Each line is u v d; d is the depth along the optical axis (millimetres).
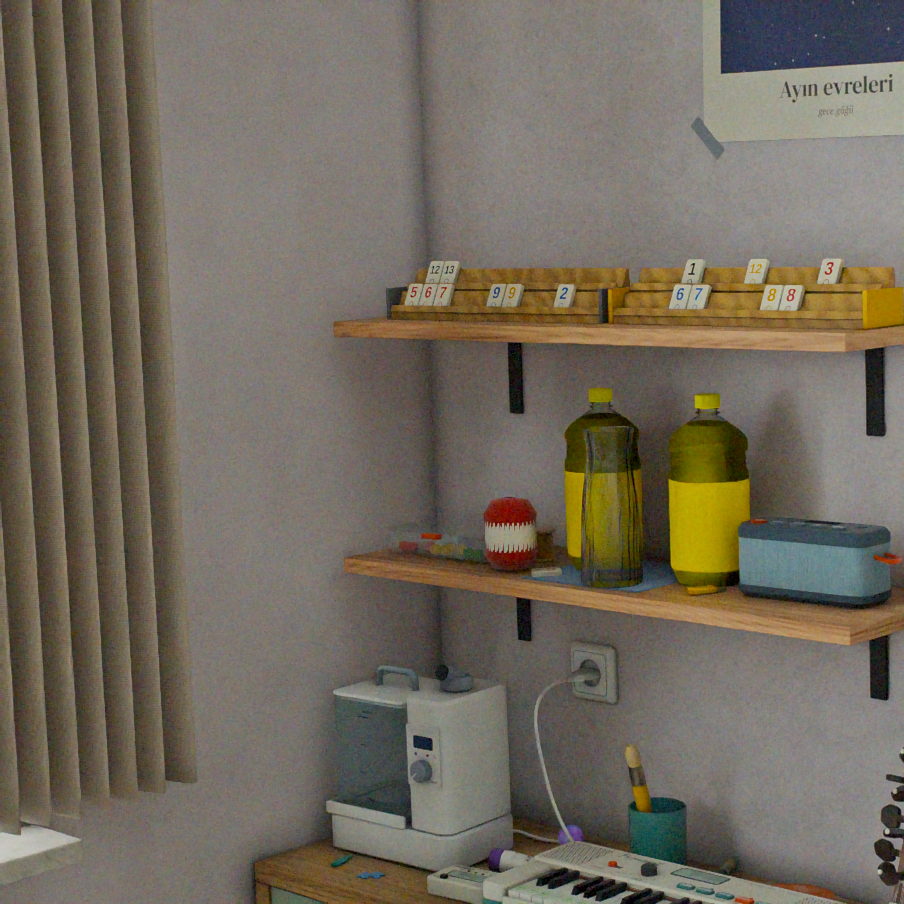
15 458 2552
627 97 2928
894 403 2681
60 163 2565
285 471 3067
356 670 3190
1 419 2559
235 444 2999
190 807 2982
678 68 2861
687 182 2872
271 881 3027
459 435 3234
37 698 2582
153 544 2744
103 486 2650
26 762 2608
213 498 2977
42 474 2589
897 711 2731
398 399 3217
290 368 3062
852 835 2804
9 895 2779
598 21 2949
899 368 2670
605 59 2948
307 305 3078
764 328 2555
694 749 2977
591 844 2867
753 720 2898
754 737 2900
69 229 2571
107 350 2619
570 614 3115
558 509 3107
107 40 2612
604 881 2722
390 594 3230
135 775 2685
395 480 3223
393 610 3237
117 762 2696
